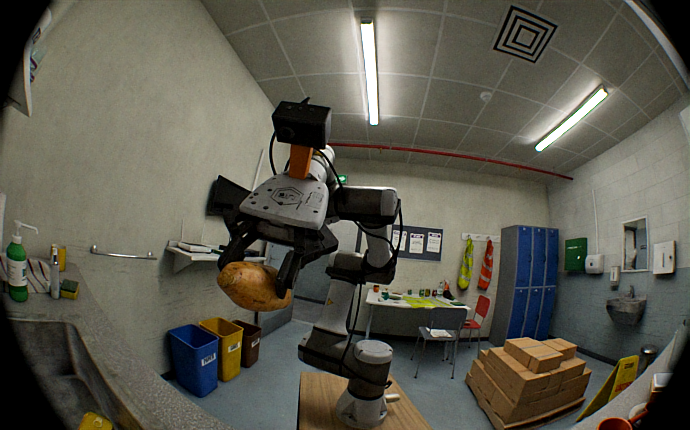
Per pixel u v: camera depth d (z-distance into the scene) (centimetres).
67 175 32.7
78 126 34.1
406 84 159.1
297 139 24.3
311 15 102.0
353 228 434.8
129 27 39.7
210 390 88.3
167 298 97.3
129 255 68.0
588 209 168.4
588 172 168.5
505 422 61.7
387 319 267.0
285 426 79.9
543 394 60.4
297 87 179.3
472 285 260.4
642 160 69.5
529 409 59.4
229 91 139.7
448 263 273.6
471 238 274.7
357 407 32.0
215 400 82.3
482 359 134.7
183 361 83.6
